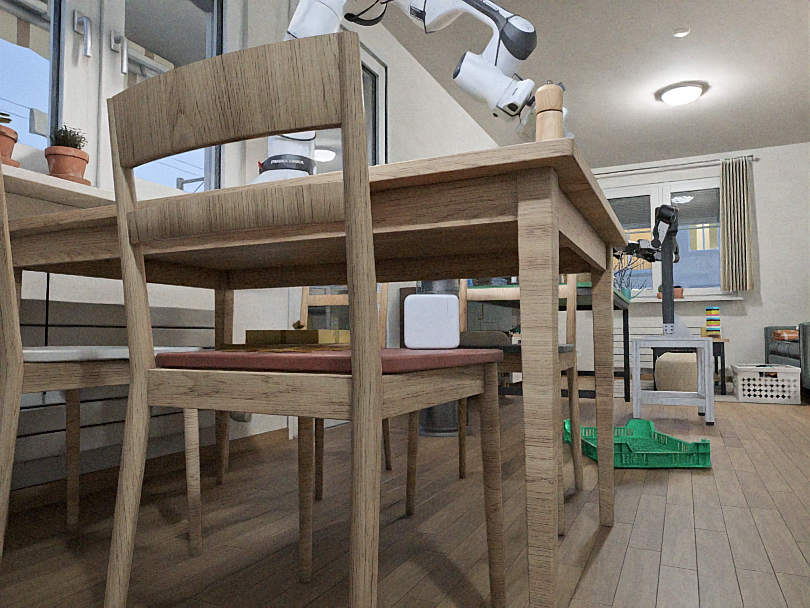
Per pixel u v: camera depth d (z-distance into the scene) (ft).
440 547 4.264
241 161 8.046
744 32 12.188
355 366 2.002
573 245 3.453
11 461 2.971
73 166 5.252
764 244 19.503
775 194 19.428
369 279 1.981
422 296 3.052
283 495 5.672
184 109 2.193
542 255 2.615
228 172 7.720
